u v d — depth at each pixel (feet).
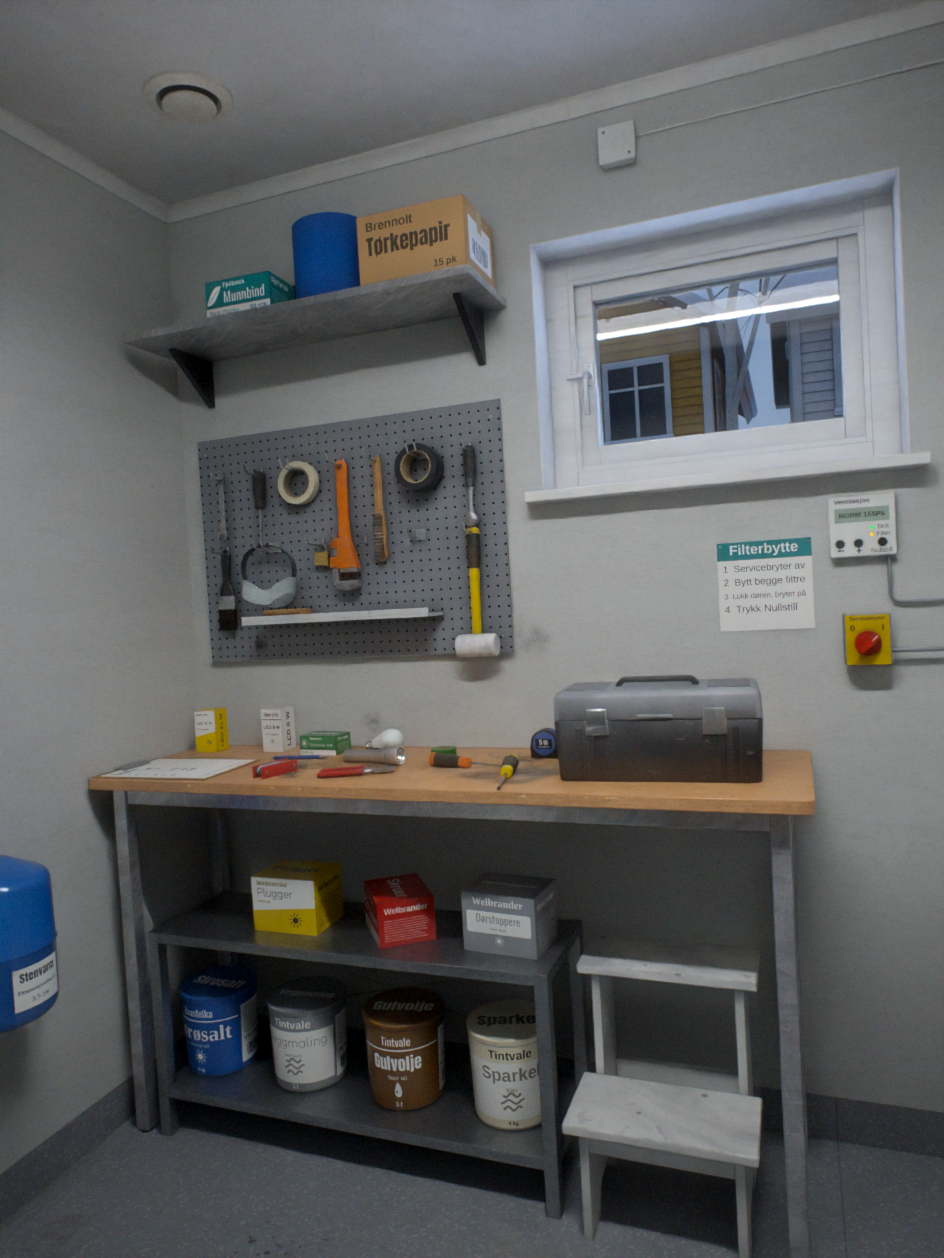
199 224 7.822
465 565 6.992
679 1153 5.123
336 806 6.070
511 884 6.125
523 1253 5.363
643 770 5.473
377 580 7.285
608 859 6.763
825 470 5.878
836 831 6.154
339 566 7.242
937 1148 6.018
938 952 5.958
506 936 5.918
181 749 7.831
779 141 6.053
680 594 6.459
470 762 6.243
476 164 6.855
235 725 7.966
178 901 7.709
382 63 5.924
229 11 5.322
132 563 7.350
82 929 6.680
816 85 5.950
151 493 7.605
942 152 5.701
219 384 7.834
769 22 5.725
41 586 6.453
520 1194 5.891
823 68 5.929
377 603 7.296
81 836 6.709
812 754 6.184
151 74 5.899
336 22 5.479
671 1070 6.113
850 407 6.379
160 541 7.687
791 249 6.467
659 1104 5.526
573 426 7.085
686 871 6.550
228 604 7.726
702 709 5.335
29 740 6.295
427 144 6.921
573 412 7.079
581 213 6.576
